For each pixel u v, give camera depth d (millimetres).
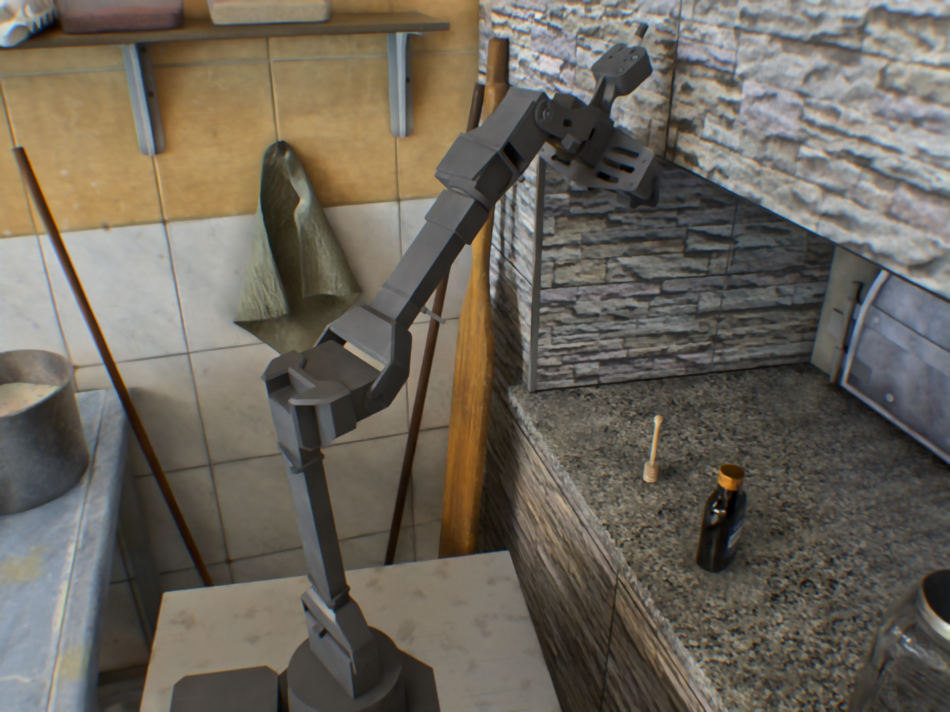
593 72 789
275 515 1735
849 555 1027
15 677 898
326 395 654
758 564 1014
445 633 1005
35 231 1327
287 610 1037
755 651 888
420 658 969
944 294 530
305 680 840
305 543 771
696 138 794
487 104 1240
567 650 1398
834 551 1034
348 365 702
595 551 1207
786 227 1353
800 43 630
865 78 570
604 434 1281
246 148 1373
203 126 1335
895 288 1259
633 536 1062
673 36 807
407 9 1350
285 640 992
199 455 1613
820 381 1436
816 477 1179
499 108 744
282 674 934
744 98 710
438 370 1694
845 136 598
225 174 1382
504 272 1449
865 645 893
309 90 1361
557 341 1364
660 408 1352
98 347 1323
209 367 1534
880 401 1324
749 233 1343
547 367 1384
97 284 1399
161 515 1649
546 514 1406
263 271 1414
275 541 1766
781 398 1382
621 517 1097
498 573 1102
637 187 767
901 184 553
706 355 1442
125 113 1289
